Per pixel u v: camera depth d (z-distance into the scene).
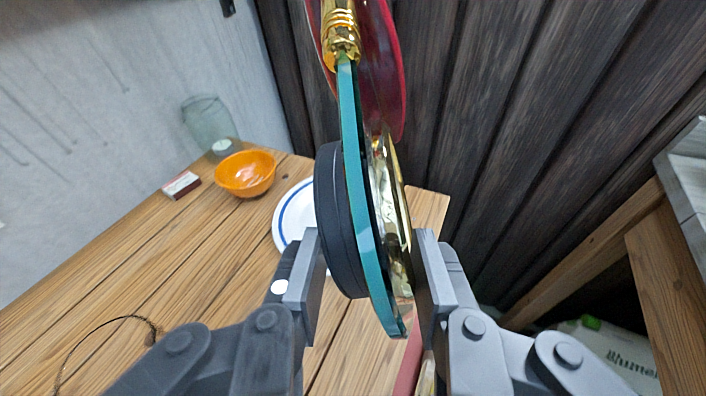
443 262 0.084
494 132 0.531
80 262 0.383
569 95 0.422
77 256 0.390
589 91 0.423
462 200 0.669
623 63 0.373
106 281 0.361
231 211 0.439
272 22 0.540
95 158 0.385
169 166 0.488
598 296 0.701
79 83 0.347
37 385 0.283
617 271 0.619
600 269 0.544
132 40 0.385
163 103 0.448
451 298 0.073
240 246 0.391
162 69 0.432
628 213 0.454
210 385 0.062
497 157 0.547
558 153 0.497
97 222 0.410
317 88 0.608
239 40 0.546
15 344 0.311
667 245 0.375
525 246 0.682
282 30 0.546
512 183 0.572
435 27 0.432
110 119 0.388
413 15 0.432
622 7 0.335
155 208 0.448
